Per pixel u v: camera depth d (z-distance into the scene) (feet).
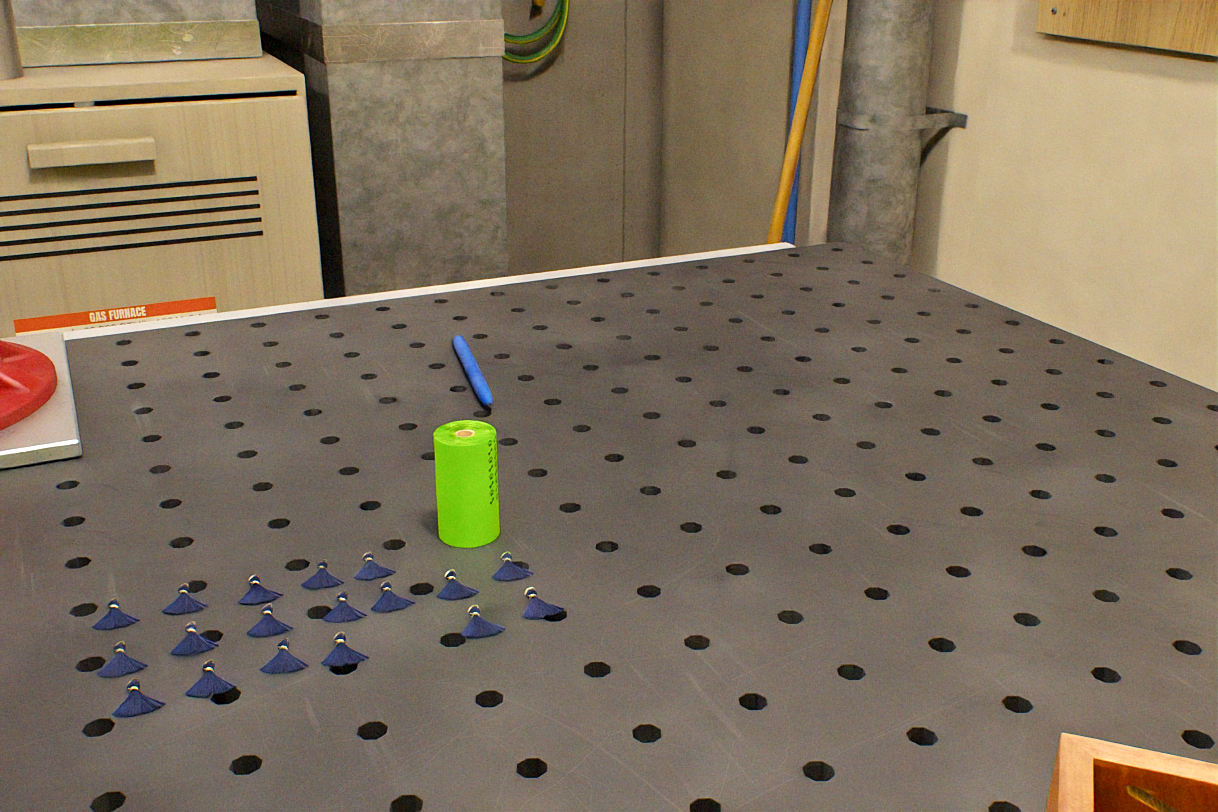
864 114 5.874
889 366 2.976
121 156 4.803
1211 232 4.739
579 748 1.626
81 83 4.832
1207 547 2.147
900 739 1.648
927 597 1.986
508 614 1.930
